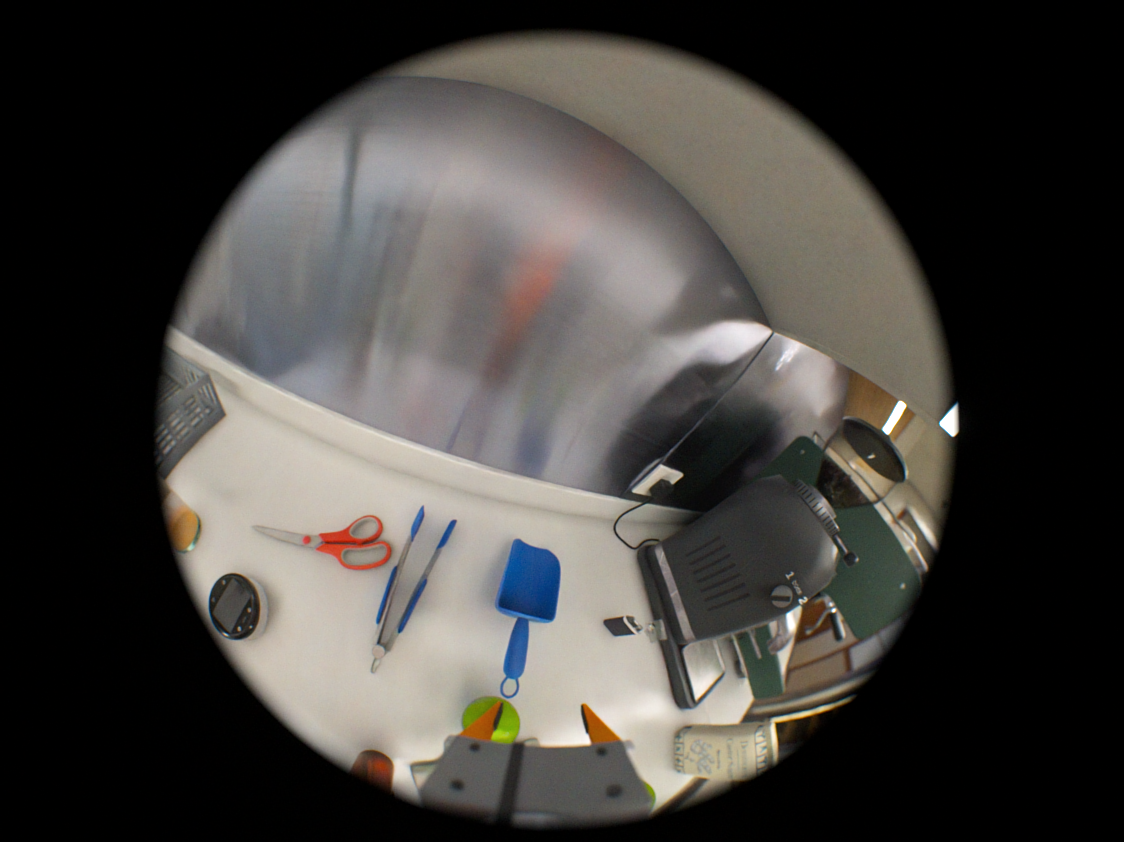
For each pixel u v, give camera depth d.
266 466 0.135
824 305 0.079
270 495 0.122
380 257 0.115
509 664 0.133
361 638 0.102
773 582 0.154
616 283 0.161
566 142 0.075
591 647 0.211
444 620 0.170
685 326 0.190
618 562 0.366
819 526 0.133
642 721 0.117
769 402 0.275
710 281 0.156
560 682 0.157
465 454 0.282
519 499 0.354
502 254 0.138
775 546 0.176
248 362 0.113
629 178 0.096
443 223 0.111
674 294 0.168
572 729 0.103
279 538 0.103
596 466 0.327
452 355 0.191
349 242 0.095
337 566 0.140
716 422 0.291
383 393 0.204
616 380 0.230
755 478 0.377
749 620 0.154
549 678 0.158
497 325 0.178
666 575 0.314
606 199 0.111
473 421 0.247
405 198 0.087
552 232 0.129
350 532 0.172
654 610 0.287
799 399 0.280
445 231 0.116
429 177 0.080
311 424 0.200
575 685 0.157
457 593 0.204
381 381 0.194
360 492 0.222
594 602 0.277
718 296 0.166
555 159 0.086
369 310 0.143
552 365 0.212
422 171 0.075
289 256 0.072
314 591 0.102
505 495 0.342
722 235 0.118
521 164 0.087
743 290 0.158
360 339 0.158
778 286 0.116
